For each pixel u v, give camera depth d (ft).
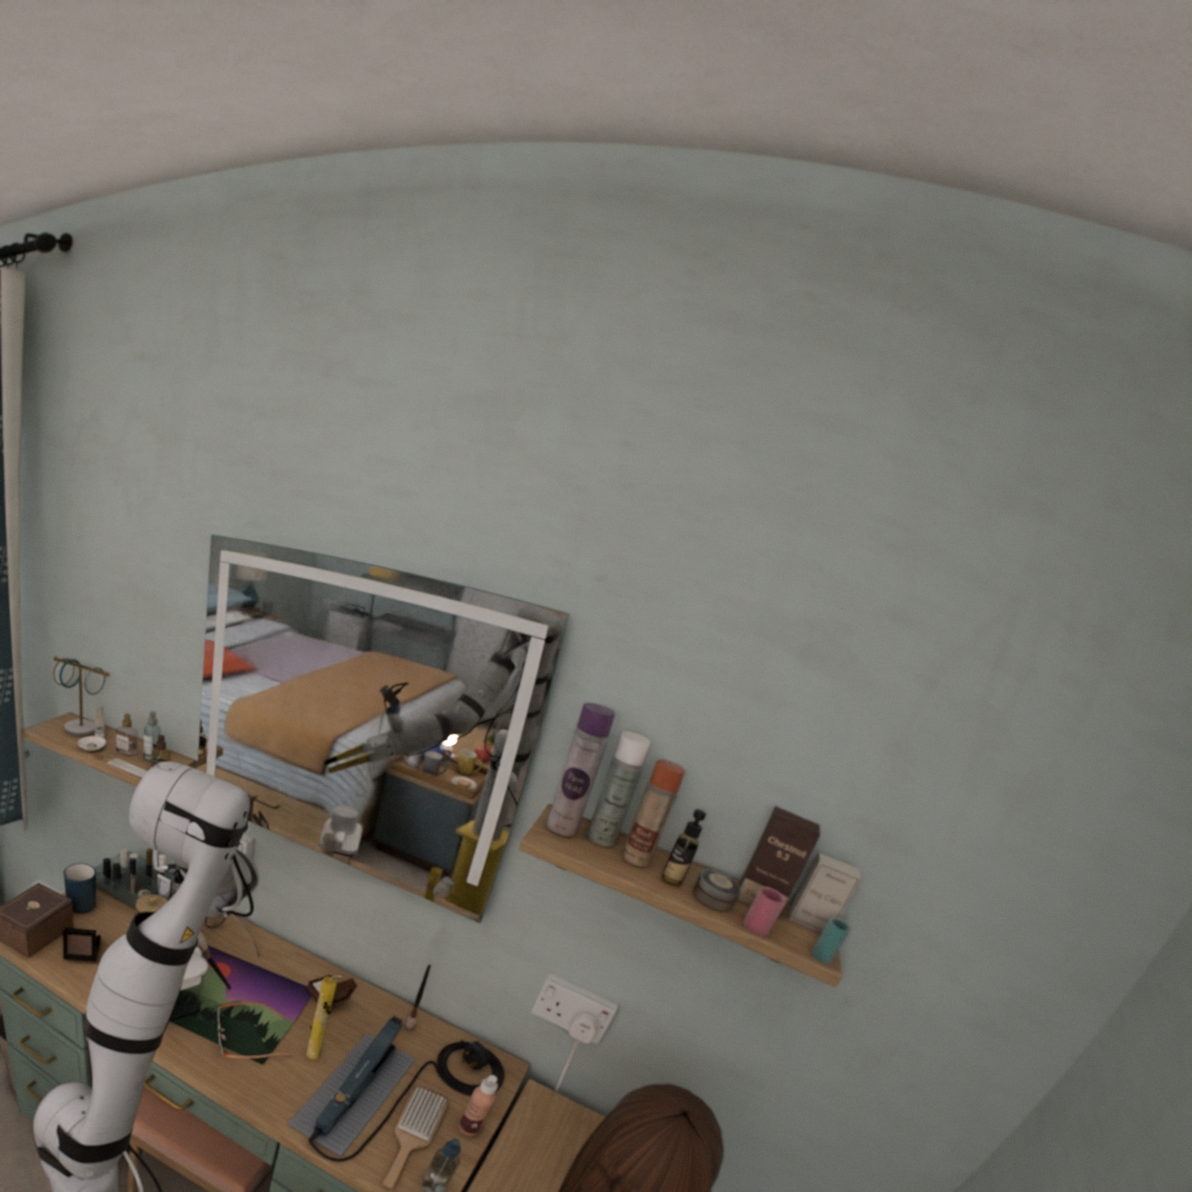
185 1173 5.274
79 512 5.241
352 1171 3.882
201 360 4.059
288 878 5.423
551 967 4.280
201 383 4.136
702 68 1.420
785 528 2.547
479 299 2.943
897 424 2.030
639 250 2.379
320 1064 4.568
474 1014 4.805
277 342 3.710
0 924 5.324
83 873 5.841
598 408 2.858
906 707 2.462
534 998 4.443
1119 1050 1.926
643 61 1.501
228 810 2.282
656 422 2.719
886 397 2.012
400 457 3.605
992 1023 2.537
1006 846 2.302
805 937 2.892
